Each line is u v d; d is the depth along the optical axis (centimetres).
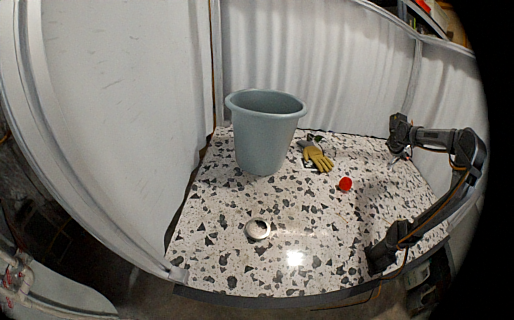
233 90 82.8
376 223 32.5
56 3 6.1
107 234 13.3
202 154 177.7
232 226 42.0
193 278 29.7
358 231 32.8
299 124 86.8
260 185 54.4
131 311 52.7
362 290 17.9
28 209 52.8
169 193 42.3
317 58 63.3
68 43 10.3
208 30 60.8
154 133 33.5
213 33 63.3
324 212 41.7
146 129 31.0
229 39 67.7
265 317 53.1
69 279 26.7
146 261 20.2
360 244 29.2
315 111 80.7
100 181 17.8
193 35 47.6
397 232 17.0
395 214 31.7
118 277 71.0
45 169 7.1
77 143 14.1
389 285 36.5
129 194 25.1
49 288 16.5
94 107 17.2
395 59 45.8
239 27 63.9
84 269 68.1
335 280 23.5
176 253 35.2
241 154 56.1
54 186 7.9
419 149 45.2
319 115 80.7
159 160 36.6
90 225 11.2
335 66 63.5
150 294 65.5
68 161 9.5
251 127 45.9
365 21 42.6
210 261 33.5
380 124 71.5
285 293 24.5
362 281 19.9
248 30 64.9
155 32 26.2
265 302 23.7
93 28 13.6
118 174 22.5
